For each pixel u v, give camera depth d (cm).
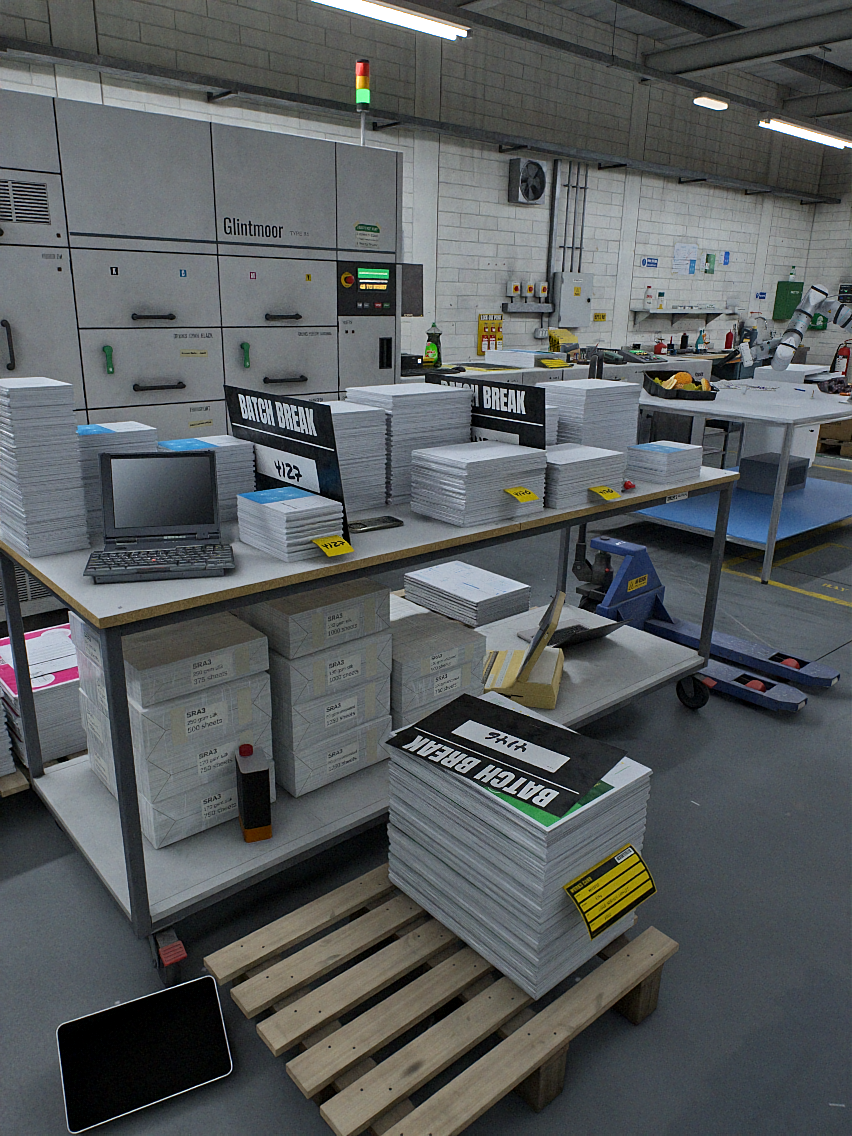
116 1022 155.9
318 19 574.2
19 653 208.4
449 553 201.9
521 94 707.2
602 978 166.0
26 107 299.8
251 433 209.4
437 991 162.1
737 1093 157.9
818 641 369.1
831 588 437.8
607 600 346.7
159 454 182.6
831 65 866.9
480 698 195.5
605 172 798.5
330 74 590.2
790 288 1046.8
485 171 703.1
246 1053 164.1
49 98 303.7
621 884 161.2
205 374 370.1
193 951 189.1
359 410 215.9
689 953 191.4
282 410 193.4
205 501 184.7
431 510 216.2
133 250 337.9
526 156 728.5
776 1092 158.2
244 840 195.7
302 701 205.1
